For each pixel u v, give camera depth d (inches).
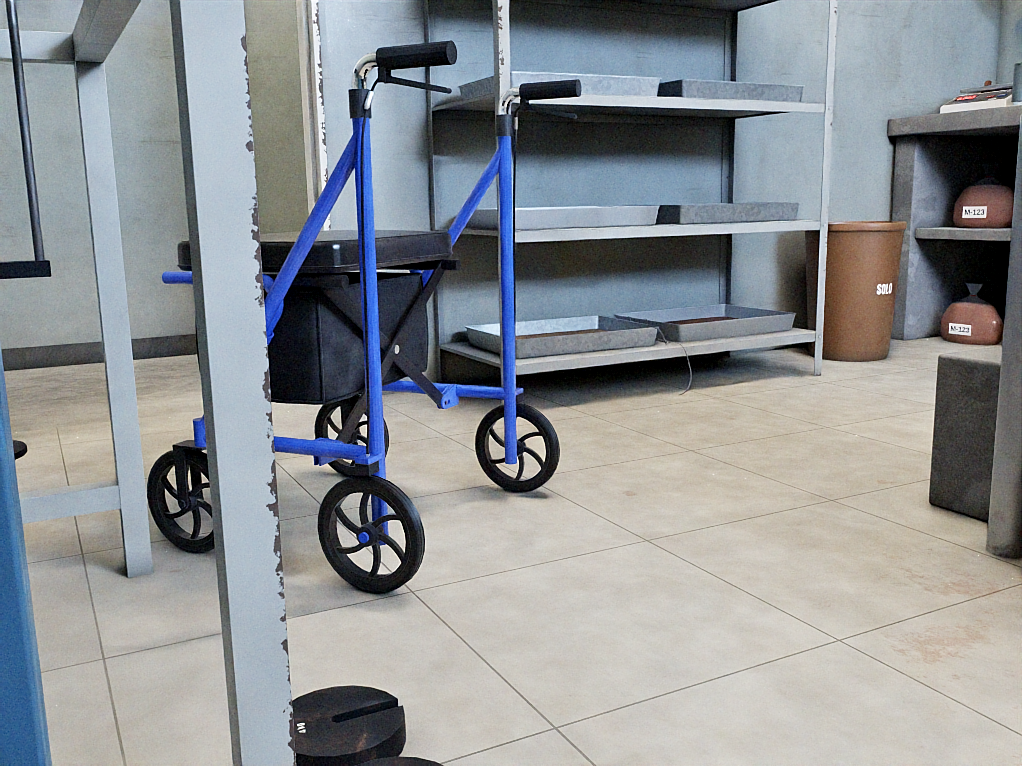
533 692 46.33
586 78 105.61
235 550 26.13
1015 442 60.71
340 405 82.07
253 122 153.72
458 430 99.85
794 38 139.98
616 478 81.55
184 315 153.55
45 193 141.59
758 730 42.64
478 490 78.94
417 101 114.92
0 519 4.65
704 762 40.30
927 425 97.93
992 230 139.52
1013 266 59.36
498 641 51.77
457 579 60.40
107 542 68.40
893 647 50.18
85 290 146.21
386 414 108.13
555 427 100.31
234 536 26.05
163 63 146.19
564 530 68.97
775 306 146.59
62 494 59.08
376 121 112.98
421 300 70.97
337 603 57.13
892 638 51.19
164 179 148.90
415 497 77.41
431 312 120.15
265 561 26.57
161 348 152.46
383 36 111.75
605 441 94.09
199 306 25.38
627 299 133.67
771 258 144.68
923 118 145.22
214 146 24.20
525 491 77.78
